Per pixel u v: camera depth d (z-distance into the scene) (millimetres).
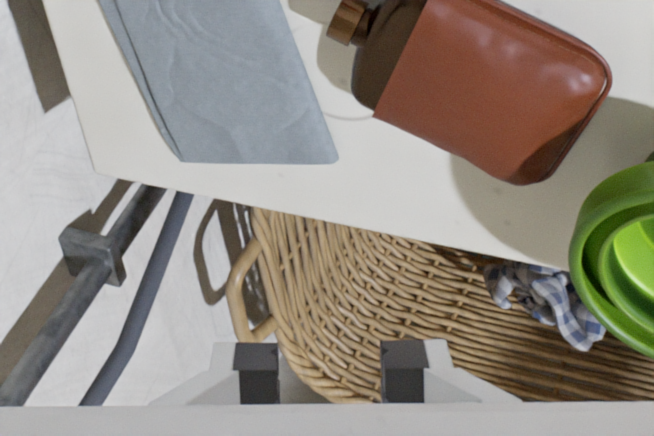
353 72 622
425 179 679
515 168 601
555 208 649
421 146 665
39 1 885
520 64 564
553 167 611
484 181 660
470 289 1268
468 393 239
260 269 1128
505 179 612
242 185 752
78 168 962
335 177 710
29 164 899
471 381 244
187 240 1155
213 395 248
